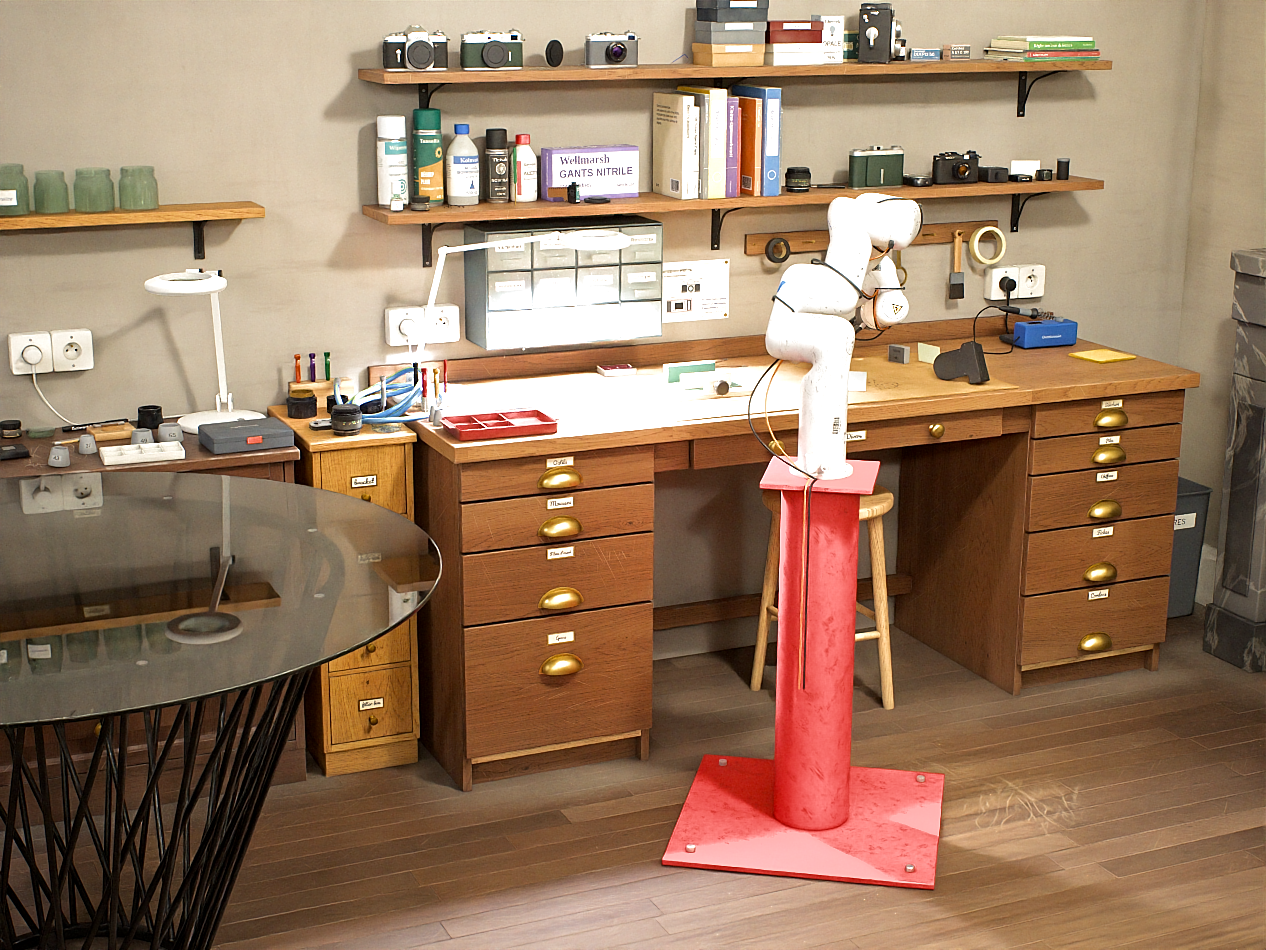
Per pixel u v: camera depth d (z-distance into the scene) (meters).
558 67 4.334
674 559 4.858
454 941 3.488
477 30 4.317
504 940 3.493
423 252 4.385
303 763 4.156
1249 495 4.779
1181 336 5.348
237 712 2.909
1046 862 3.809
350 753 4.196
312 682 4.200
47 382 4.114
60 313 4.091
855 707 4.600
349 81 4.226
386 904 3.624
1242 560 4.827
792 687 3.851
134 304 4.150
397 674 4.192
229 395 4.191
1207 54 5.137
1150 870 3.780
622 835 3.917
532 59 4.387
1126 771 4.243
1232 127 5.077
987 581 4.730
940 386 4.433
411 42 4.118
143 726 3.985
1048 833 3.937
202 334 4.227
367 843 3.875
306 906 3.614
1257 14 4.951
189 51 4.070
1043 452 4.512
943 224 4.930
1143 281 5.258
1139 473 4.646
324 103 4.215
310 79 4.190
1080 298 5.184
